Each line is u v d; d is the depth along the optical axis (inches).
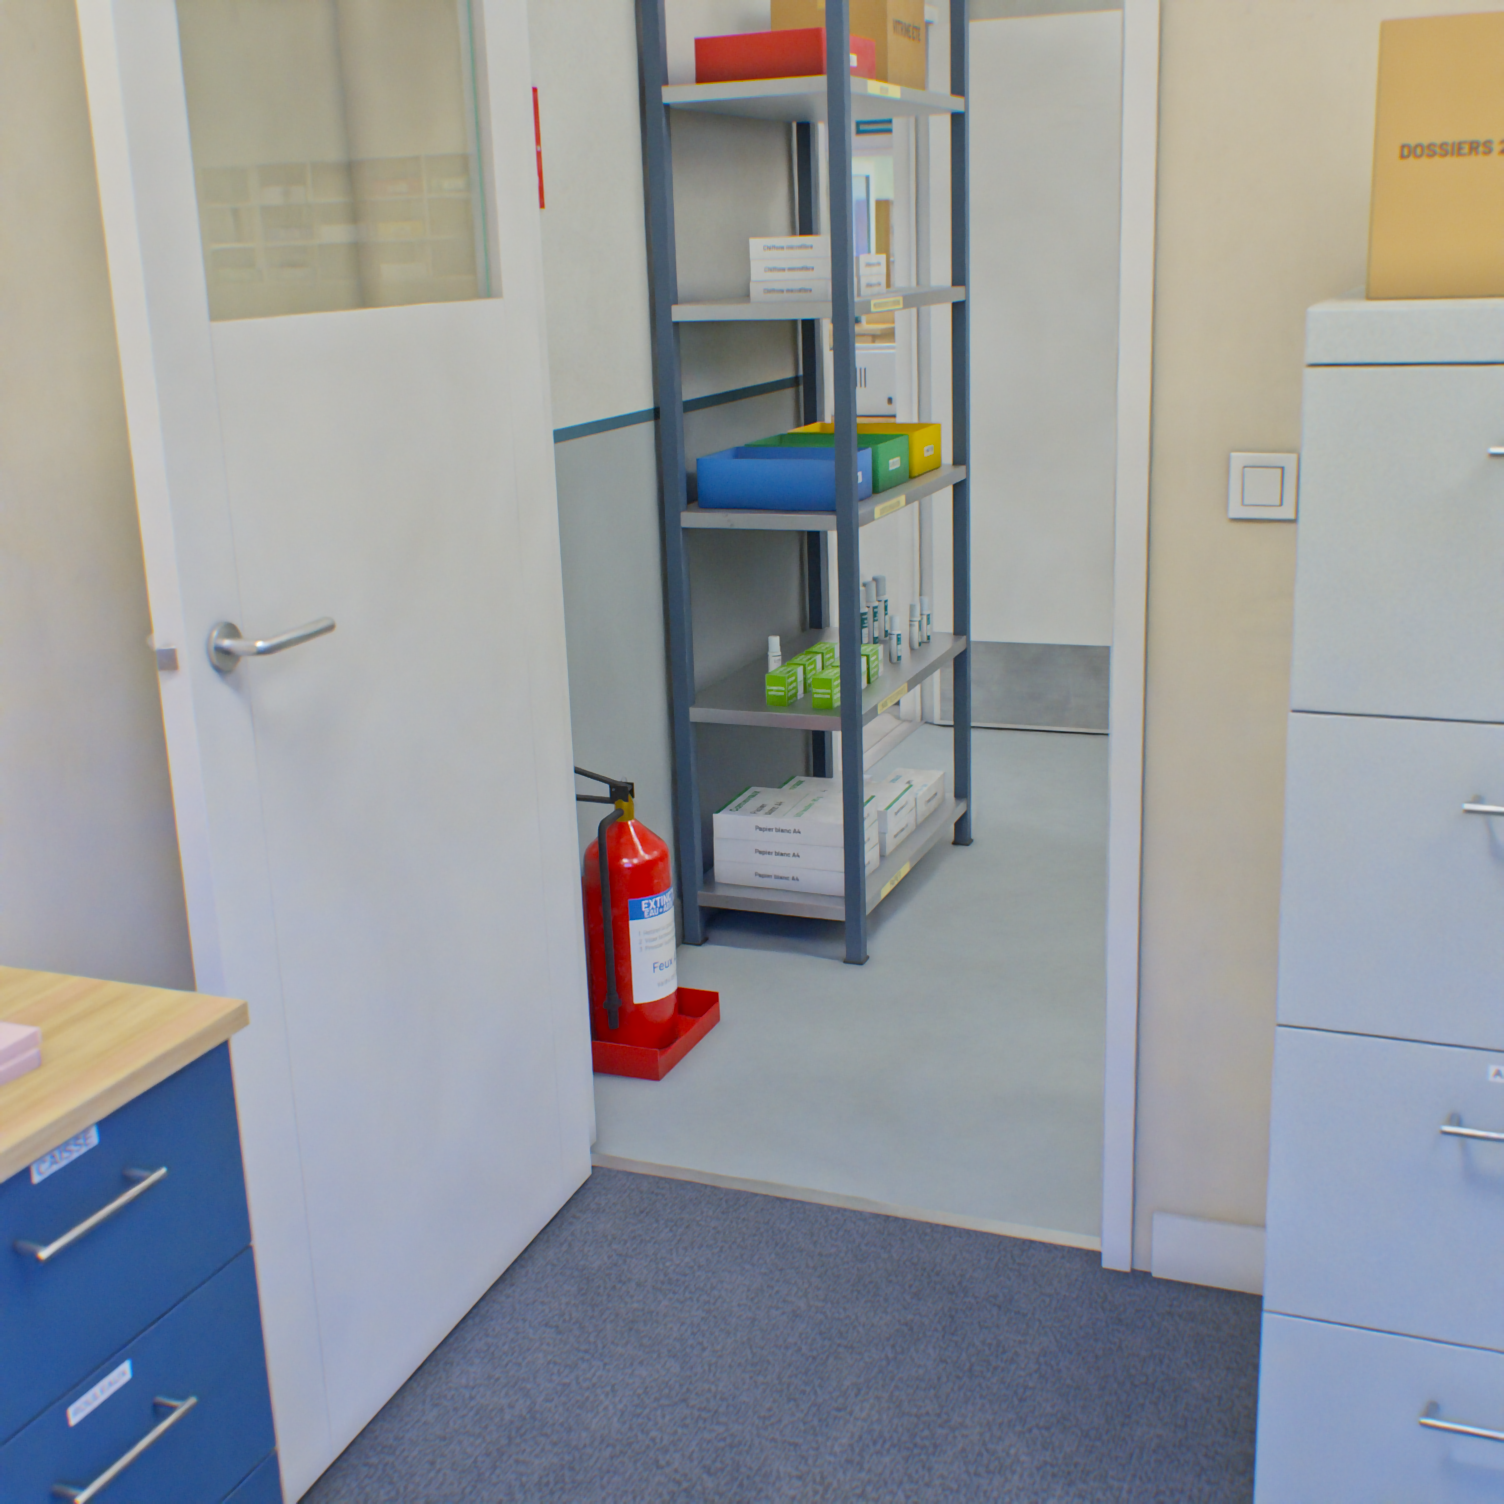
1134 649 94.92
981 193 203.35
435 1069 97.09
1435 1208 71.28
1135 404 91.72
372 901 90.19
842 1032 137.08
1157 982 99.63
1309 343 64.90
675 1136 122.05
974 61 199.99
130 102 70.31
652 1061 129.89
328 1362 88.92
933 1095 126.52
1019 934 154.93
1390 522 65.43
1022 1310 100.93
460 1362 98.07
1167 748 96.09
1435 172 67.33
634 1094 128.30
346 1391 90.63
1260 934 96.80
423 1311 97.43
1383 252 68.67
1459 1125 70.09
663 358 142.59
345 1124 89.08
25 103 82.19
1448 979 68.82
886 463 153.07
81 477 87.00
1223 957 97.88
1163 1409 92.05
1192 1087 100.43
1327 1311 74.06
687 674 148.90
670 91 136.98
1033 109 199.19
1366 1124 71.45
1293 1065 71.94
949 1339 98.53
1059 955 150.14
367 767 89.02
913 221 208.17
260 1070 82.15
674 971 134.76
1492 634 65.11
